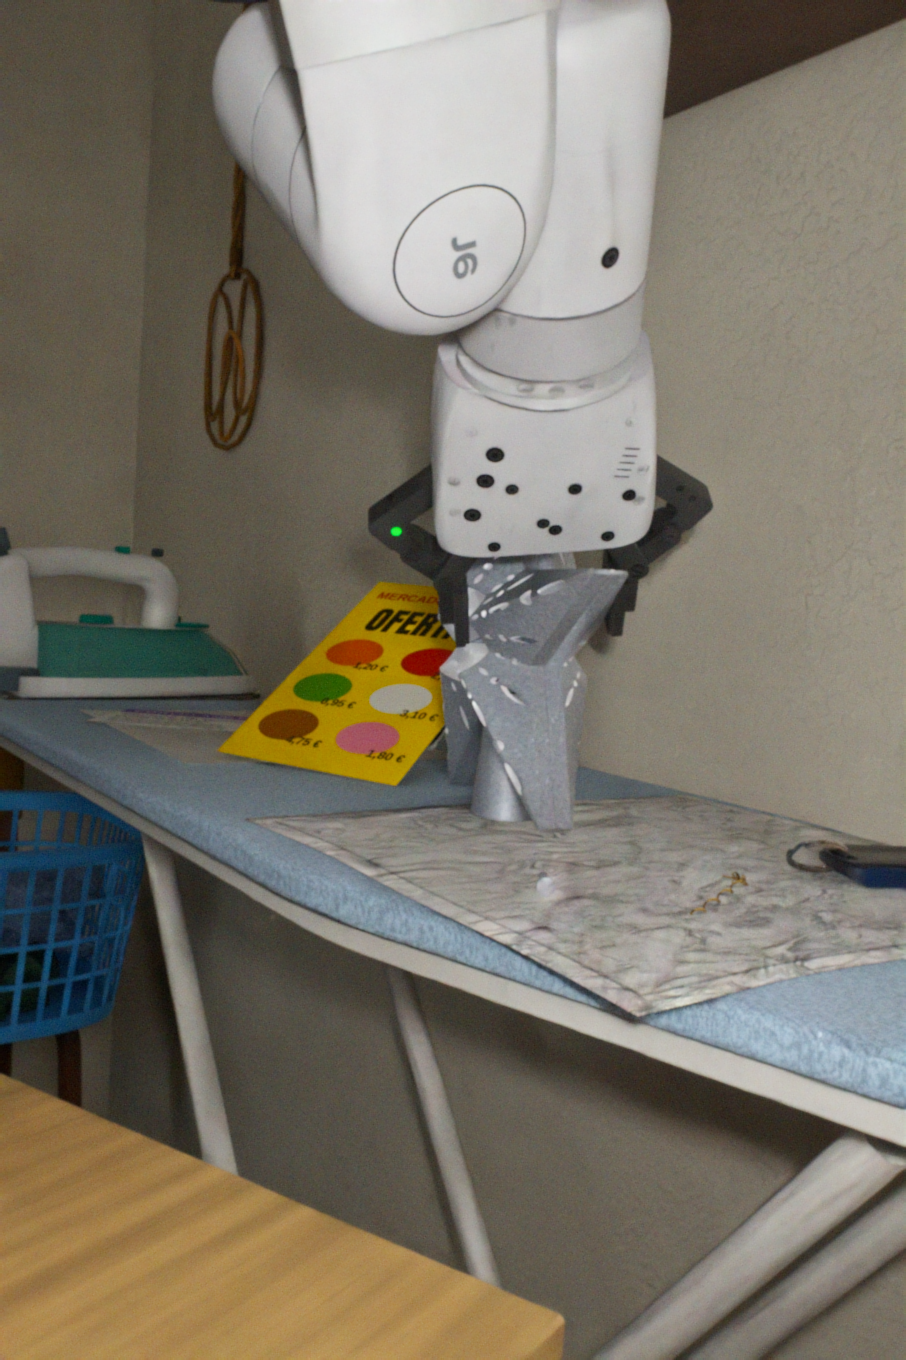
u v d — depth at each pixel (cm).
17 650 113.5
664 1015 39.5
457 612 60.1
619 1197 94.4
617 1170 94.6
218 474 164.2
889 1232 52.2
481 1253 84.1
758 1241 43.8
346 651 88.8
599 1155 96.4
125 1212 36.3
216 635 163.9
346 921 49.7
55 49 180.6
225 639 161.3
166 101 183.8
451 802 70.4
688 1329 47.1
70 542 188.4
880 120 75.5
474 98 32.2
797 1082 37.2
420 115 31.9
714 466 87.1
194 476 171.6
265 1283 33.1
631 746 94.0
